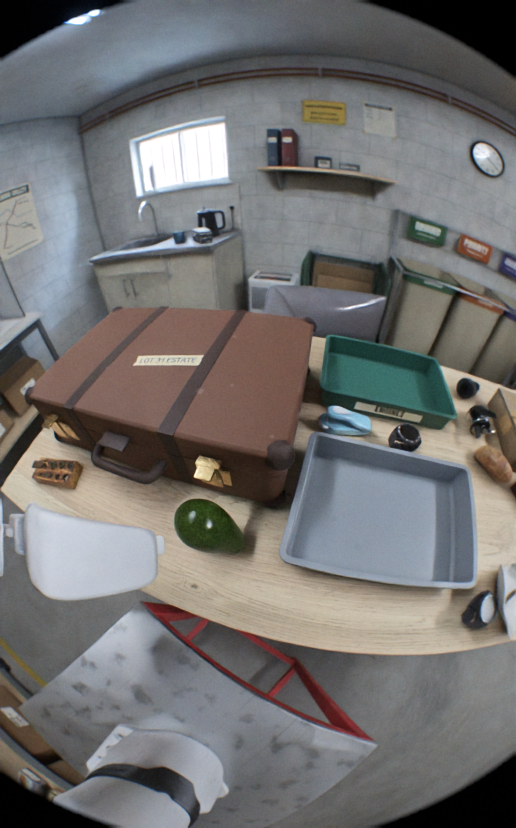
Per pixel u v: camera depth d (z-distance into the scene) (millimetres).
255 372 388
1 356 1106
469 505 314
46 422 379
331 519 377
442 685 506
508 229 917
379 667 676
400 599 280
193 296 1796
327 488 413
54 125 823
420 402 532
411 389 562
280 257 1893
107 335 502
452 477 378
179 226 1877
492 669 440
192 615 502
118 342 477
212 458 324
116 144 1271
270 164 1186
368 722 479
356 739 130
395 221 1353
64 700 156
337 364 628
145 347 454
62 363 448
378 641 243
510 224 877
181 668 229
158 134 1249
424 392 553
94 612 884
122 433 359
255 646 818
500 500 349
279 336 454
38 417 1759
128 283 1845
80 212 1709
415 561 312
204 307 1845
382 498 391
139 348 454
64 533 109
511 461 377
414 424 494
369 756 317
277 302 1203
